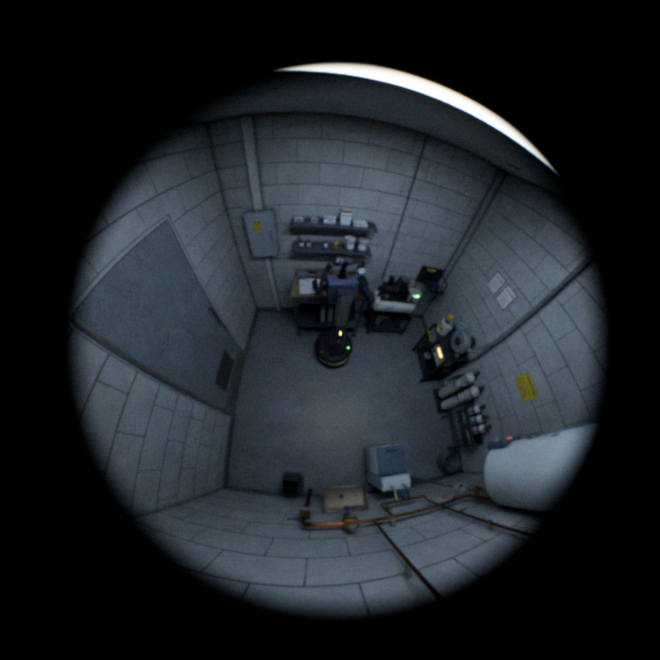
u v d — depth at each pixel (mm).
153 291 853
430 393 2546
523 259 1203
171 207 836
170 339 1055
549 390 979
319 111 864
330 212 1748
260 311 3065
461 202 1523
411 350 2936
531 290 1164
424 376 2695
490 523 554
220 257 1659
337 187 1508
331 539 760
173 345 1090
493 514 667
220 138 952
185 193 922
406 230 1919
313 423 2187
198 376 1418
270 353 2652
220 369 1839
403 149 1154
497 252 1509
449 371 2479
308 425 2166
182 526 607
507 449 769
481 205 1468
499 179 1198
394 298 2429
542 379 1057
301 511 996
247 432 2012
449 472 1915
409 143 1100
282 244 2058
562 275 850
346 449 2048
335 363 2479
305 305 2910
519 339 1327
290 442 2025
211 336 1651
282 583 384
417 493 1476
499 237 1442
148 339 842
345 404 2364
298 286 2222
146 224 680
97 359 490
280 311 3095
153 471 736
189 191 955
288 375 2500
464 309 2166
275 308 3065
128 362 684
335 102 624
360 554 597
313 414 2250
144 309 794
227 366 2015
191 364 1318
